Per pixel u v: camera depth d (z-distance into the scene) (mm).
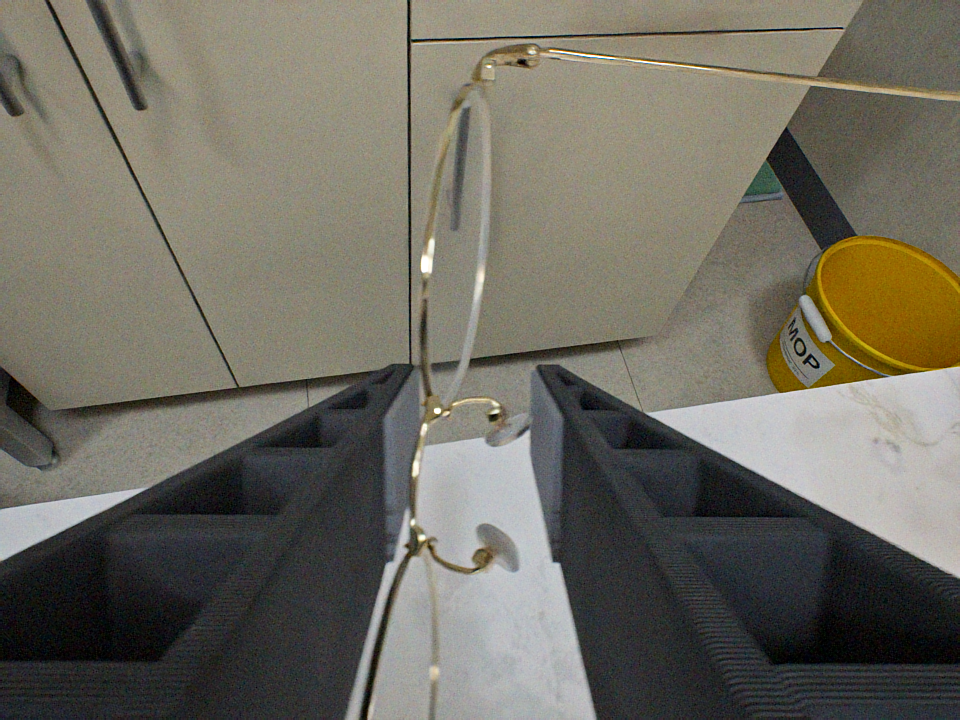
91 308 776
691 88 668
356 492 57
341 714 51
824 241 1416
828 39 649
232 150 621
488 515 183
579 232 838
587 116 673
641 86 653
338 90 588
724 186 816
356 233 756
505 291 921
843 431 210
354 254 787
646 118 691
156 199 654
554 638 168
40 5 477
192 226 695
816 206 1428
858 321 1237
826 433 209
